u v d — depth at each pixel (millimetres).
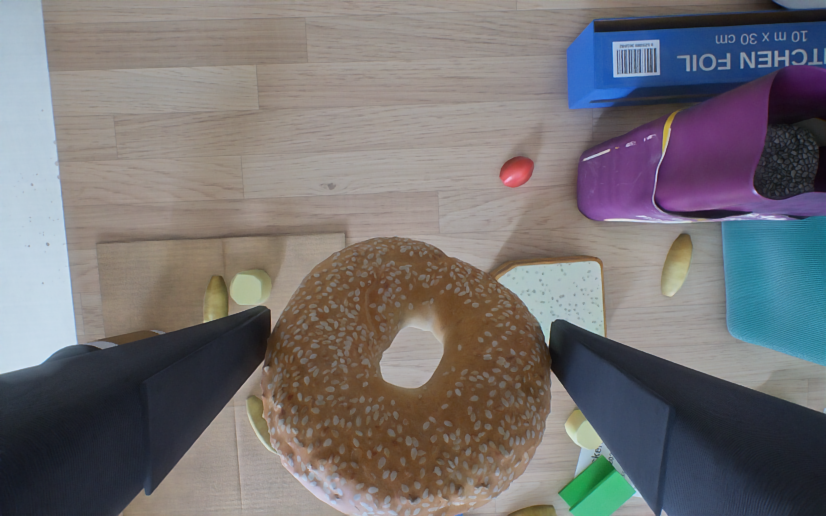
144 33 385
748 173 203
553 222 409
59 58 384
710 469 63
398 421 107
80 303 401
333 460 101
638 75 343
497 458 105
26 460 50
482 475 104
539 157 404
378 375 121
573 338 114
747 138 209
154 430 73
